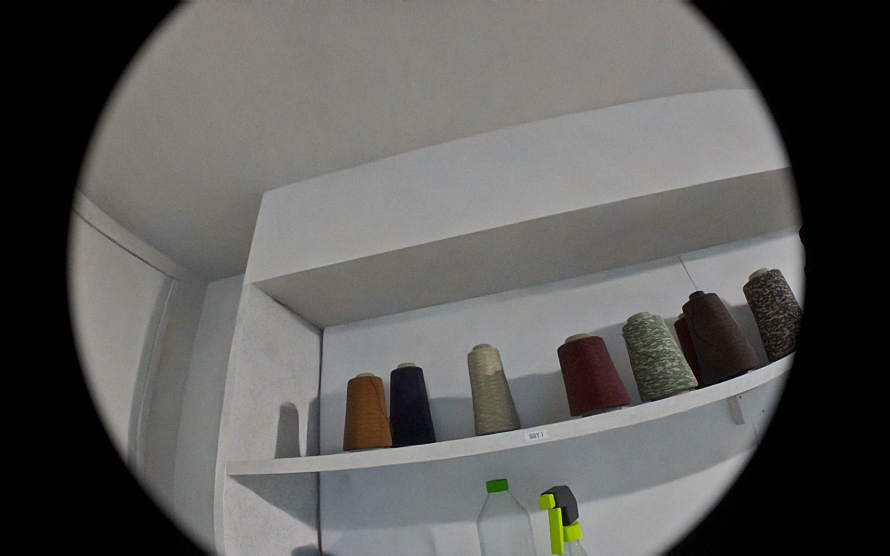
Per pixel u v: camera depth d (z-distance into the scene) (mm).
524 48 569
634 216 617
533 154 665
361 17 493
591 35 554
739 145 572
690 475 549
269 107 605
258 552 464
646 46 574
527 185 627
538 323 777
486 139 717
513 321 792
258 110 606
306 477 667
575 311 772
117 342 722
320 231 680
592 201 577
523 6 504
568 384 487
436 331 821
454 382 749
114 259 760
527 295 819
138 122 565
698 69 616
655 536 509
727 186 563
